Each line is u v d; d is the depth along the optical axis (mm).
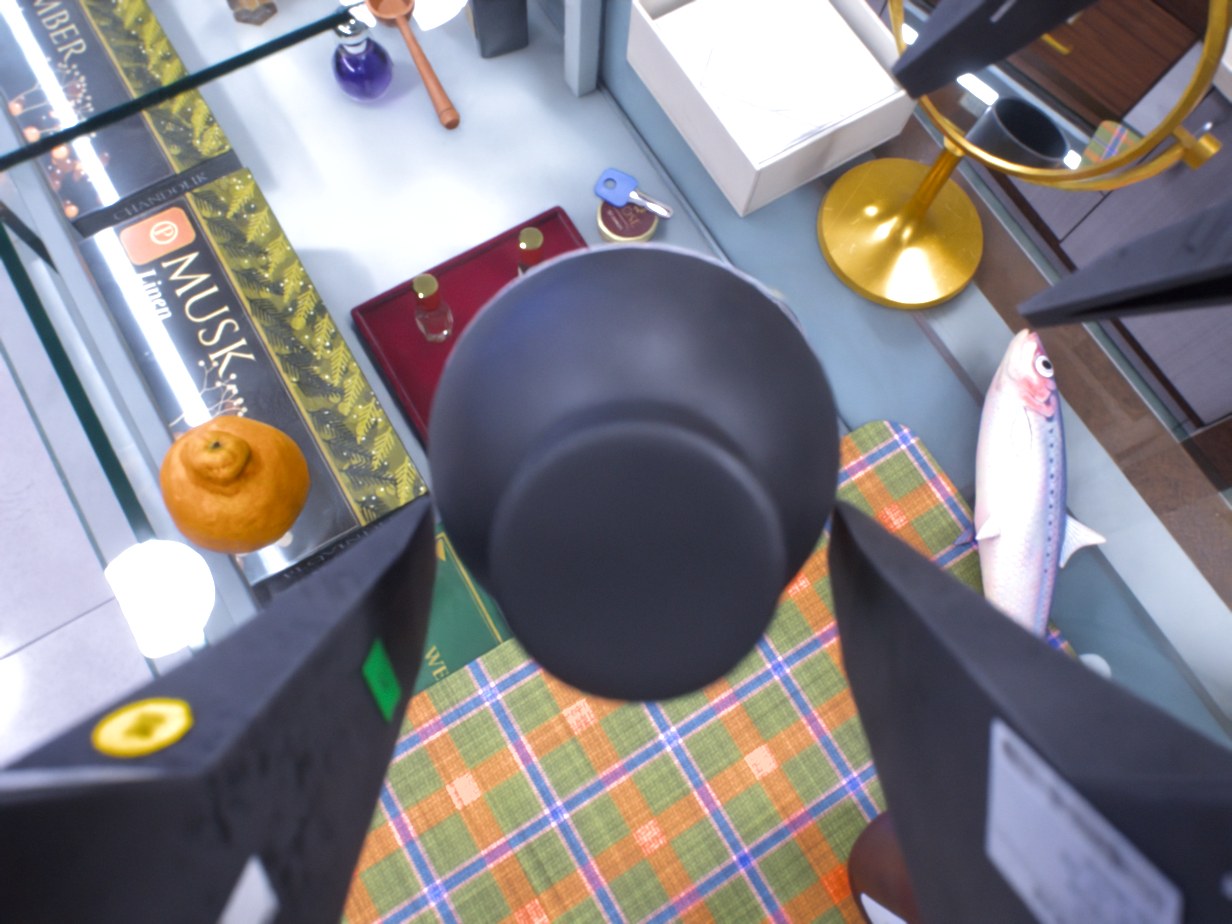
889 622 102
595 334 101
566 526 79
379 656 104
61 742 76
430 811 470
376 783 107
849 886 452
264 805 82
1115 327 1561
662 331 101
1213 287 137
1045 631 504
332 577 103
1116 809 65
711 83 568
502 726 484
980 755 84
